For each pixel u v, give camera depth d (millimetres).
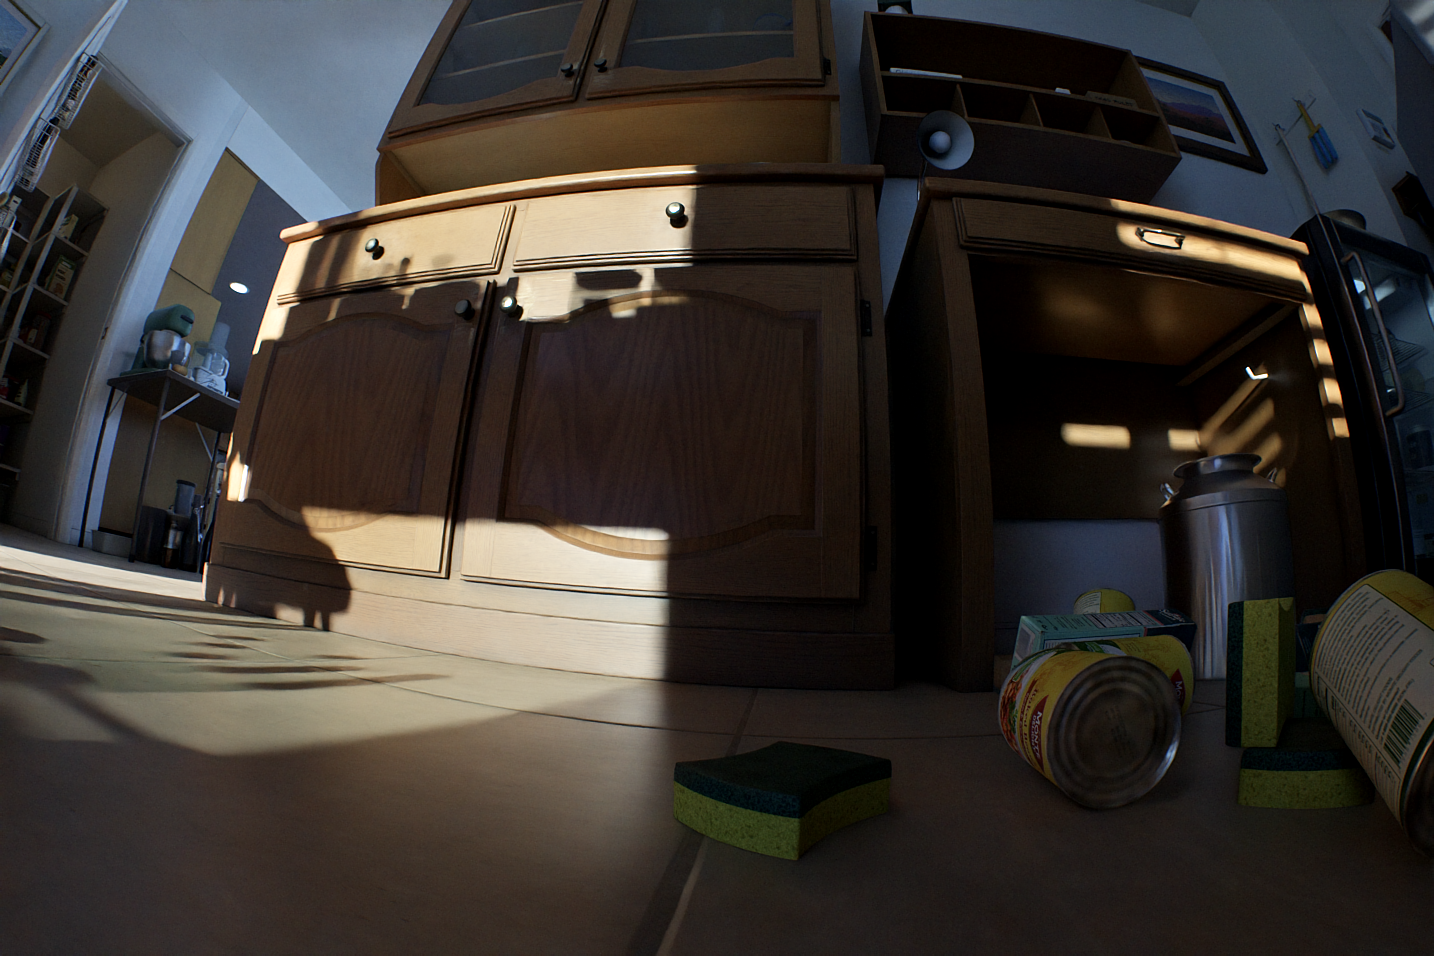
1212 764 245
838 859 194
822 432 792
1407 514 585
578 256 907
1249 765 180
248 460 888
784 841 197
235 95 2056
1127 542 1128
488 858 170
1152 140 1210
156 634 409
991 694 641
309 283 970
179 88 1688
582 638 764
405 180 1370
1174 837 166
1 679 144
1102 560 1125
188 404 1881
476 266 927
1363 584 152
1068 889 146
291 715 292
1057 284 899
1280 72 1168
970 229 801
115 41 1231
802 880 176
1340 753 146
